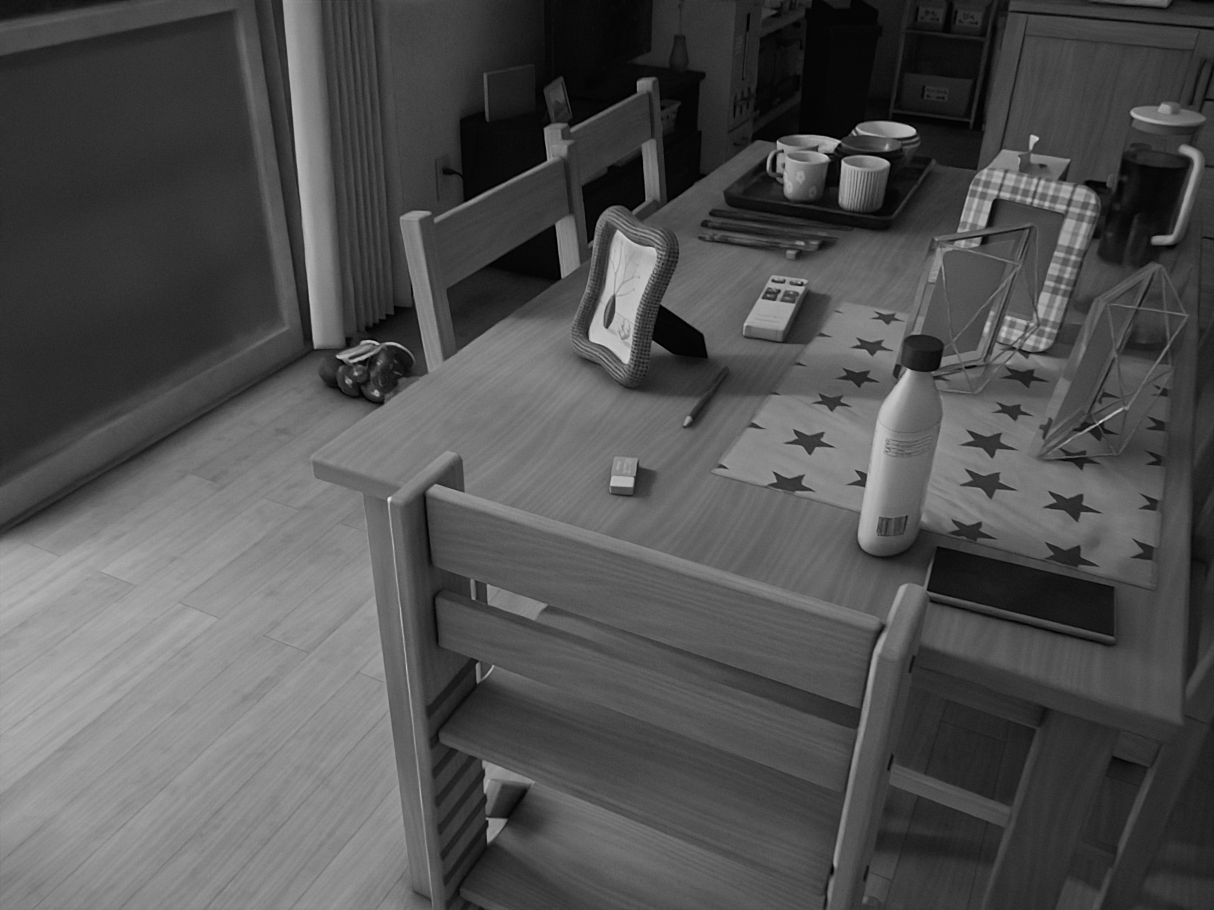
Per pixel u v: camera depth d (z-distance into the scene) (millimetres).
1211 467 1586
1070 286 1331
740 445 1172
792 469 1131
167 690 1884
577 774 1023
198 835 1623
